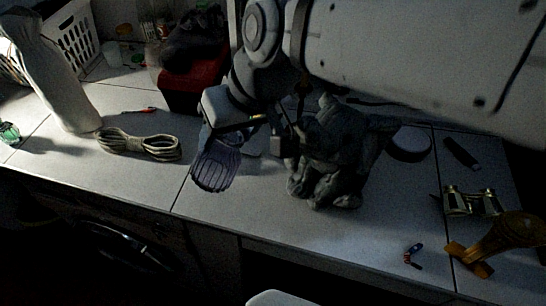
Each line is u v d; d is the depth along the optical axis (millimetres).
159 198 656
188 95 746
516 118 109
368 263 511
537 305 447
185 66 704
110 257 1215
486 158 610
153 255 927
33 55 635
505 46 107
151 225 808
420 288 484
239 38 704
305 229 566
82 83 994
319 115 473
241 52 299
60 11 858
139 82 951
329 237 549
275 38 237
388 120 454
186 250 852
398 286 506
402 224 546
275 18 232
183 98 758
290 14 219
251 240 575
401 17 141
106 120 853
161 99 880
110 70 1022
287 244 552
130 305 1404
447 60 125
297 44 214
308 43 206
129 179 702
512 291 461
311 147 425
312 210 589
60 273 1554
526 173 545
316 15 195
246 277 861
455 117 134
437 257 503
